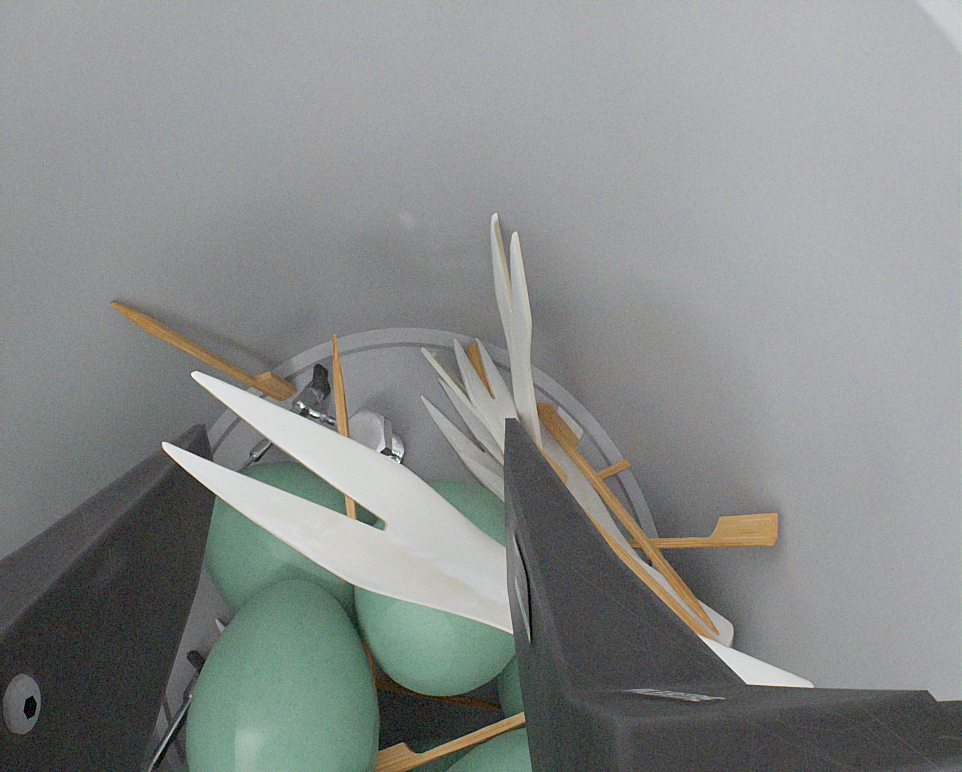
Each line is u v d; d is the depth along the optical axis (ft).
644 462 1.020
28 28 0.460
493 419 0.975
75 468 0.821
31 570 0.292
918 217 0.434
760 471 0.745
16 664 0.262
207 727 0.712
